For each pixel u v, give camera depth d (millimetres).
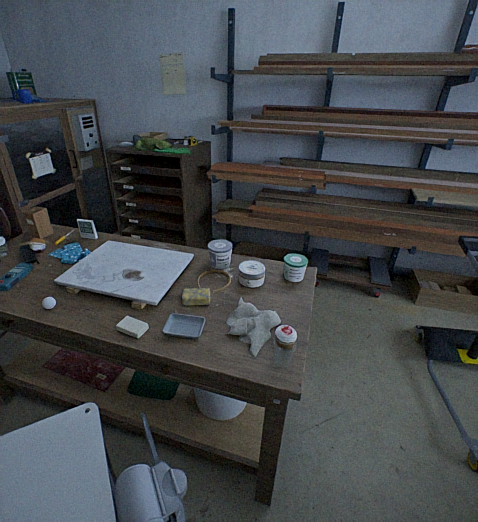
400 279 2588
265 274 1295
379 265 2488
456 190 2063
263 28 2132
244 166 2311
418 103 2063
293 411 1555
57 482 515
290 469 1322
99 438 579
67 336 1099
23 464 538
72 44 2593
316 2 1978
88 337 986
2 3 2610
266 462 1065
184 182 2246
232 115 2423
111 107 2754
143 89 2590
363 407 1575
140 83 2574
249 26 2151
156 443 1412
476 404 1592
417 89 2030
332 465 1336
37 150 2275
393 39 1948
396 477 1296
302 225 2279
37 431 589
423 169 2126
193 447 1256
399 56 1665
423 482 1281
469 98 1969
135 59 2494
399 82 2042
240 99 2396
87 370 1546
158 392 1440
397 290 2453
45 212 1554
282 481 1282
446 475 1304
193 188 2421
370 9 1914
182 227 2427
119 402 1417
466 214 2115
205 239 2879
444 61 1617
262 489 1161
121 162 2472
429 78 1984
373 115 2000
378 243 2166
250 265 1238
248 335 977
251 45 2202
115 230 3333
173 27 2300
